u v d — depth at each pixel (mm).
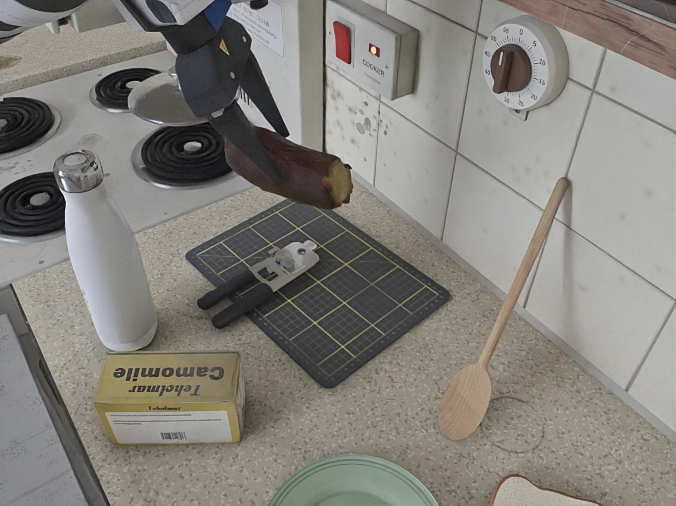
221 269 831
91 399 679
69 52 1320
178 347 736
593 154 606
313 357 725
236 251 858
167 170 1004
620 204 603
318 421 665
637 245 604
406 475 602
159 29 506
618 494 607
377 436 653
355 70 820
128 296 664
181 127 1095
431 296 801
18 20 438
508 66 599
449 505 598
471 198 786
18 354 720
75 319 765
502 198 739
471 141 745
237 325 763
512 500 587
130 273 652
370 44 770
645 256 601
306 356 726
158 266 837
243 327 761
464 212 808
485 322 773
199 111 552
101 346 734
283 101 1000
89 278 634
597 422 668
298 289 806
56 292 798
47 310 775
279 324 762
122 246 630
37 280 813
